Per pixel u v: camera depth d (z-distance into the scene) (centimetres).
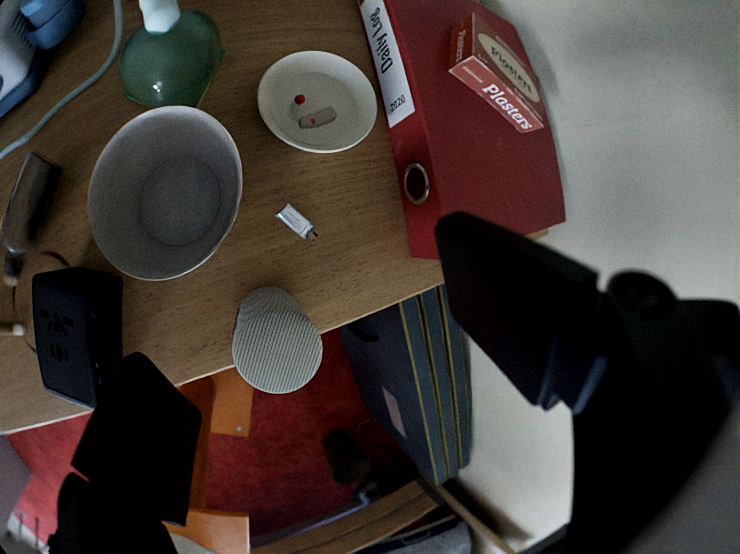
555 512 42.5
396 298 23.1
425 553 64.5
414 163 18.9
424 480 99.8
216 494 90.2
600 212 27.3
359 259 21.1
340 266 20.5
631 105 17.0
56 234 9.3
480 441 71.3
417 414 62.3
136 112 11.4
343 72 17.2
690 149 12.0
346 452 99.9
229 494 93.6
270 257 18.0
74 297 7.7
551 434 44.0
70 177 9.4
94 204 8.6
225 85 14.4
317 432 113.7
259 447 100.8
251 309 12.4
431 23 16.1
